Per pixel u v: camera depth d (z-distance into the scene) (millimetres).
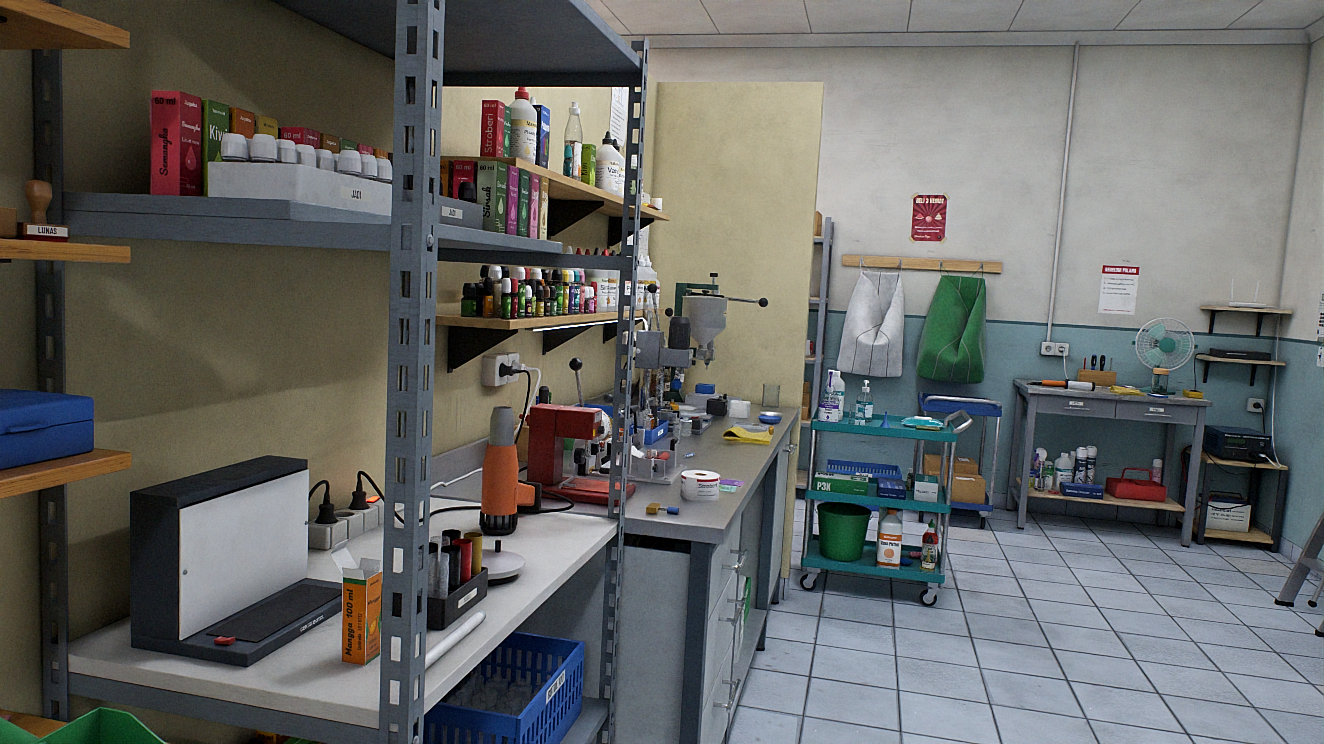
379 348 1817
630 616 1965
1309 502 4821
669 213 3878
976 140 5687
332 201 1095
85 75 1104
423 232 939
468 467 2236
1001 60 5613
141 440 1234
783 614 3733
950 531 5195
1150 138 5455
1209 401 5007
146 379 1234
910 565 4064
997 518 5563
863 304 5728
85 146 1112
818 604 3874
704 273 3864
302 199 1038
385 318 1830
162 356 1259
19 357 1047
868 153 5847
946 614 3837
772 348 3823
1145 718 2969
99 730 967
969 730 2820
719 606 2095
